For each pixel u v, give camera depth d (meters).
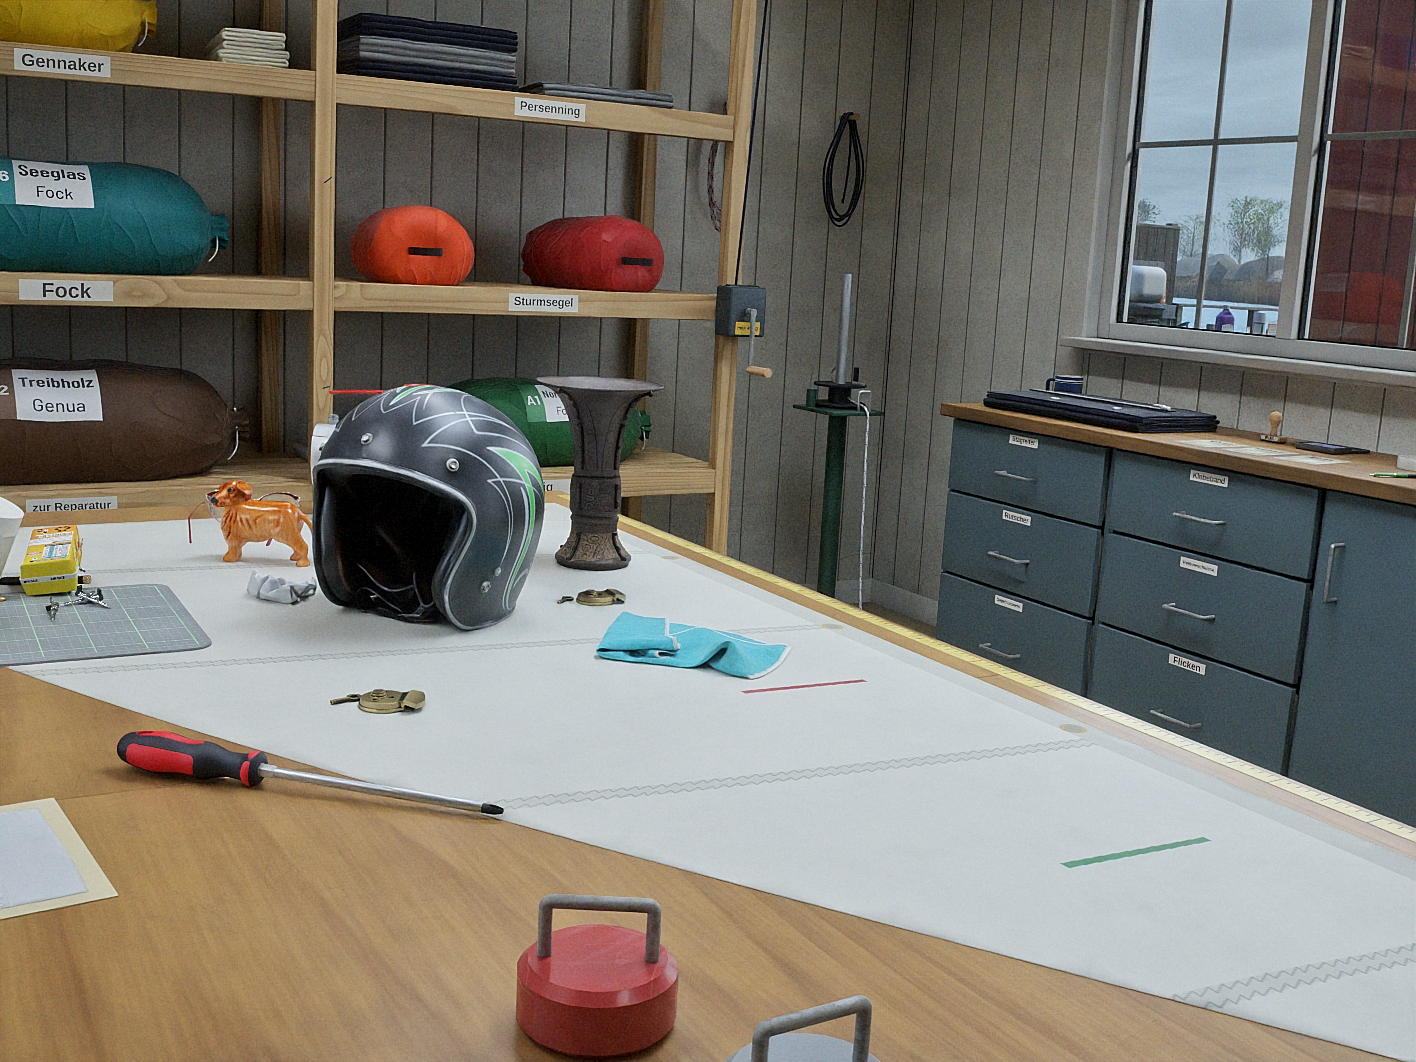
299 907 0.907
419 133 4.106
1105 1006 0.835
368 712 1.292
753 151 4.678
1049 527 3.750
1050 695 1.457
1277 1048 0.795
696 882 0.977
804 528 5.067
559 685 1.404
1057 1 4.300
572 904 0.774
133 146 3.723
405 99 3.476
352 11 3.944
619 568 1.935
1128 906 0.970
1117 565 3.548
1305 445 3.384
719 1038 0.781
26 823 1.003
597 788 1.139
